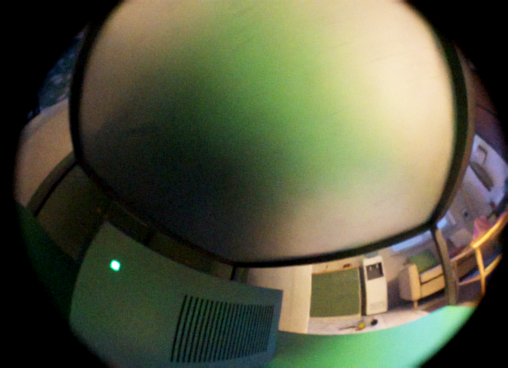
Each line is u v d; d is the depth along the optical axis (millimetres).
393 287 1133
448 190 182
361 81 126
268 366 109
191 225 543
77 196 350
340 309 1190
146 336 56
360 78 123
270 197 337
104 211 501
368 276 1435
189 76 151
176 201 418
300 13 63
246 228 476
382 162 217
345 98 154
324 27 75
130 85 143
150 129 227
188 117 208
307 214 370
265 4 54
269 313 237
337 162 240
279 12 66
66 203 266
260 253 680
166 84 157
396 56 68
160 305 107
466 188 699
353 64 110
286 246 562
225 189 337
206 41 106
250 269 1309
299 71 138
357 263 1871
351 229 411
